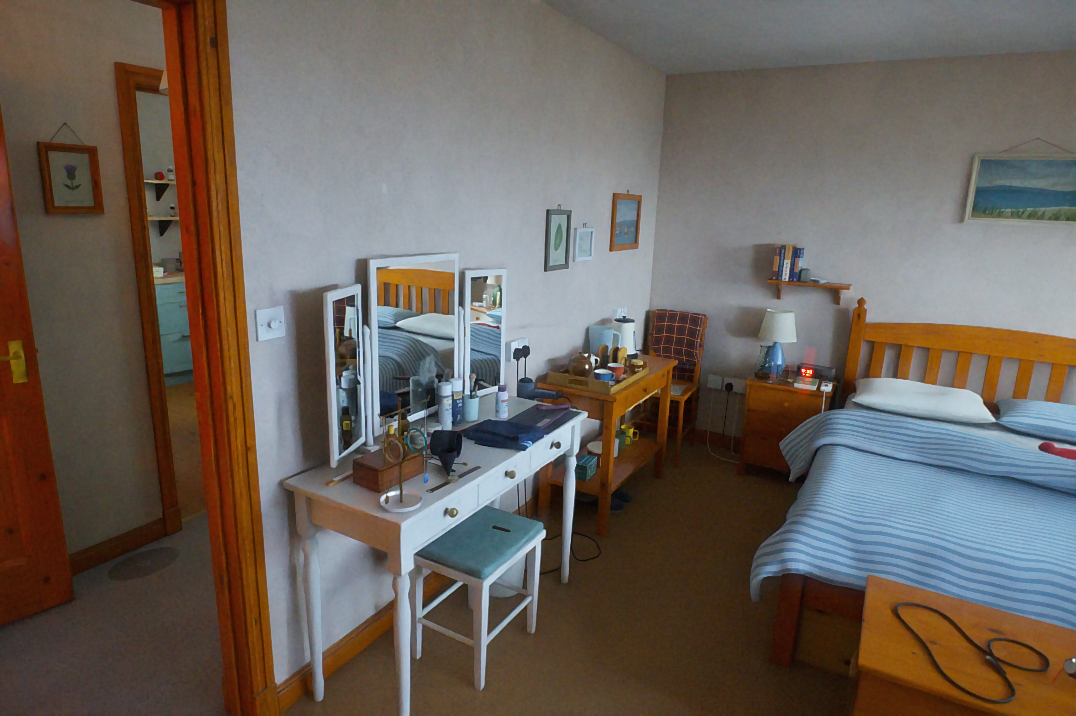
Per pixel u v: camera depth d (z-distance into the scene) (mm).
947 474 2446
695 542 3042
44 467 2281
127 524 2775
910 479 2389
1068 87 3061
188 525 3029
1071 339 3177
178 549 2820
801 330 3900
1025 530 2017
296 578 1941
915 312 3573
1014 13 2544
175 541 2884
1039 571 1814
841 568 2035
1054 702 1434
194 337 1647
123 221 2582
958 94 3288
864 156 3558
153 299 2720
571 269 3261
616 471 3299
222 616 1818
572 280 3289
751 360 4088
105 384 2613
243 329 1635
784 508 3423
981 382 3473
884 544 1996
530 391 2683
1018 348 3297
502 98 2515
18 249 2115
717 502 3469
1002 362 3408
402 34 1995
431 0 2085
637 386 3087
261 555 1788
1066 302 3220
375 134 1959
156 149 5331
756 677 2165
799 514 2140
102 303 2558
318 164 1789
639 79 3666
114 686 2017
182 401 4834
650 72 3793
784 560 2079
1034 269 3263
